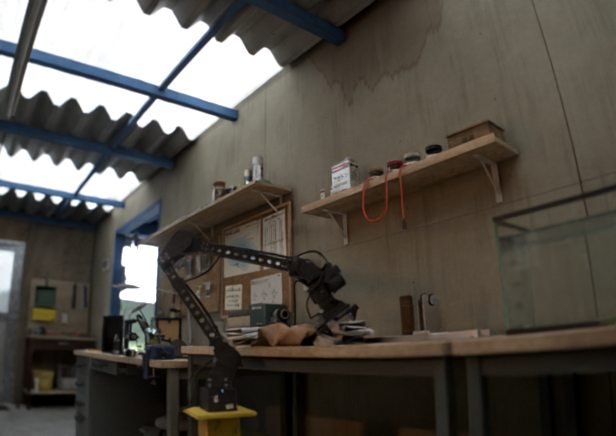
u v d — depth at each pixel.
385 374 1.011
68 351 5.250
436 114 1.753
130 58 2.579
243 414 1.226
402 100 1.909
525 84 1.460
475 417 0.810
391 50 2.006
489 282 1.463
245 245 2.690
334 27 2.250
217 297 2.854
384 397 1.721
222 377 1.273
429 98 1.793
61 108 2.979
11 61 2.418
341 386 1.914
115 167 4.171
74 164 3.947
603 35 1.252
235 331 1.737
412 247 1.747
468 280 1.529
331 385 1.962
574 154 1.299
